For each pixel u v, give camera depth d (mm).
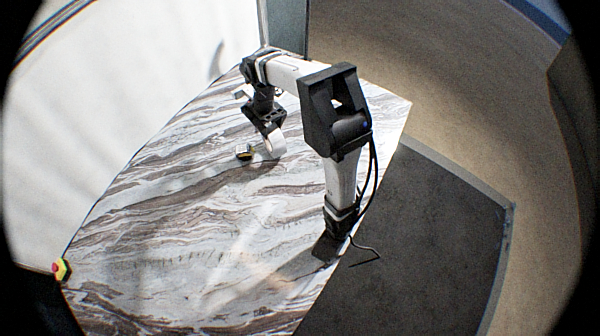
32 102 259
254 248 581
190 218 617
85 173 531
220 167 714
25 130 261
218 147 756
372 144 345
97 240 539
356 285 1214
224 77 971
